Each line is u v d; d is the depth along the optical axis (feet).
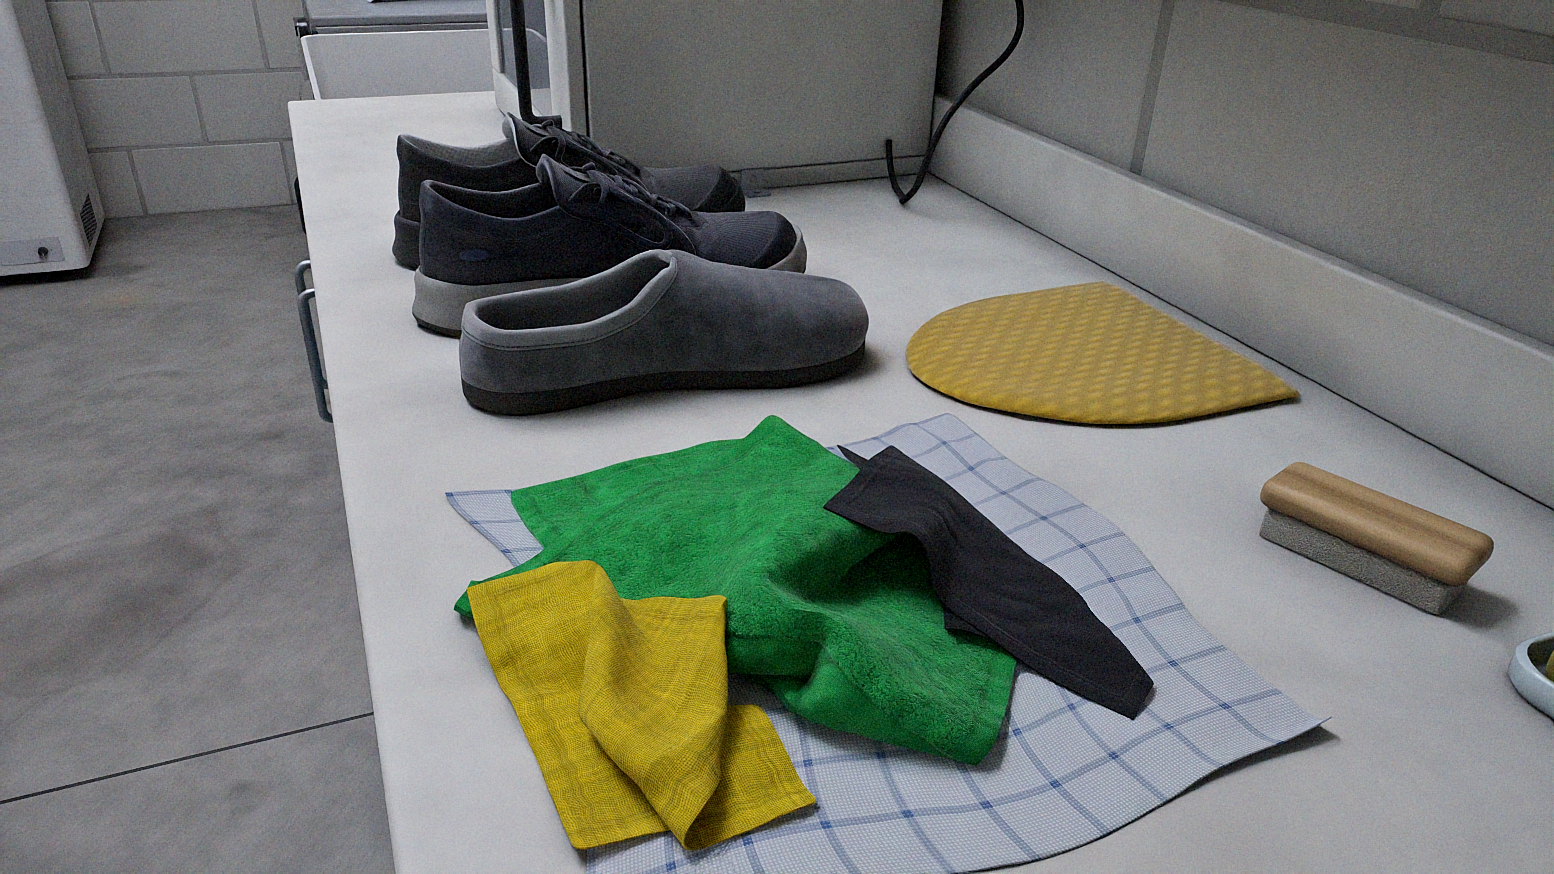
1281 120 2.543
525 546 1.849
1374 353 2.332
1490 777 1.463
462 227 2.483
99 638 6.125
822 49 3.528
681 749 1.363
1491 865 1.339
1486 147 2.117
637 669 1.507
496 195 2.678
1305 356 2.498
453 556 1.826
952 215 3.485
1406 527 1.775
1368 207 2.370
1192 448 2.212
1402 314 2.256
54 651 6.024
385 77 6.801
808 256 3.124
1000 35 3.483
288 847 4.936
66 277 10.656
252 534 7.024
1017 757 1.465
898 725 1.432
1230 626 1.721
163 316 9.927
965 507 1.840
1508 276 2.118
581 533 1.815
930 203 3.588
